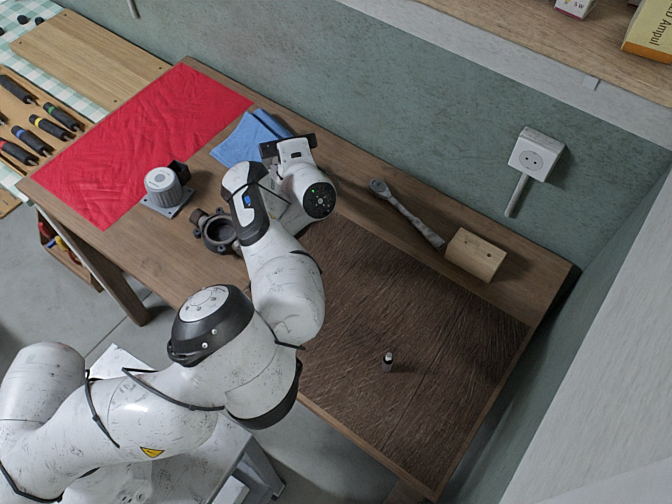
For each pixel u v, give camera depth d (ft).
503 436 2.994
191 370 2.102
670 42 2.085
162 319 6.898
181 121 4.865
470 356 3.697
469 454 4.141
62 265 7.313
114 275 5.825
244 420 2.308
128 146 4.702
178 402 2.021
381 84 4.052
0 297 7.050
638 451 1.079
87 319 6.892
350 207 4.368
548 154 3.399
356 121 4.557
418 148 4.319
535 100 3.322
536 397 2.711
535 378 3.162
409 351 3.714
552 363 2.878
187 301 2.184
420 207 4.372
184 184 4.406
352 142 4.807
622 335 1.777
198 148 4.693
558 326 3.602
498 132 3.689
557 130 3.381
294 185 3.269
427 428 3.439
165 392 2.064
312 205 3.178
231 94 5.055
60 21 6.003
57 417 2.181
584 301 3.122
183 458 3.423
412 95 3.937
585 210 3.711
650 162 3.141
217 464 3.406
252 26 4.492
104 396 2.144
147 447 2.054
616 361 1.654
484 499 2.392
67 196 4.407
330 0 3.759
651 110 2.913
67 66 5.602
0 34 6.008
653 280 1.819
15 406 2.328
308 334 2.409
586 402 1.706
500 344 3.745
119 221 4.281
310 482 5.880
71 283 7.167
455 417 3.477
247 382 2.179
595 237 3.834
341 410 3.496
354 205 4.379
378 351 3.713
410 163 4.518
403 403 3.523
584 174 3.497
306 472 5.934
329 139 4.762
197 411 2.068
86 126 5.267
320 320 2.419
